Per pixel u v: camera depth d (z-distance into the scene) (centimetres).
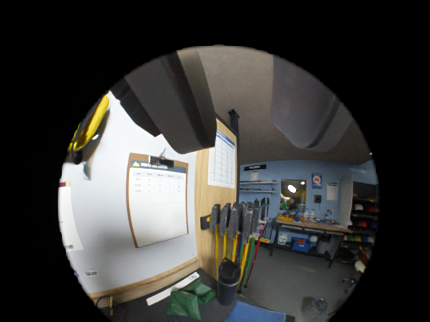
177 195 28.9
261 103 43.2
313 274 66.2
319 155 87.3
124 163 14.6
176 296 19.4
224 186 56.3
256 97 37.7
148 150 19.6
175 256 31.2
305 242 131.8
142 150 18.0
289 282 73.9
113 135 8.9
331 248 79.1
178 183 28.6
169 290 23.4
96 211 9.2
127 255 15.9
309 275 68.8
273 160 177.0
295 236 155.3
